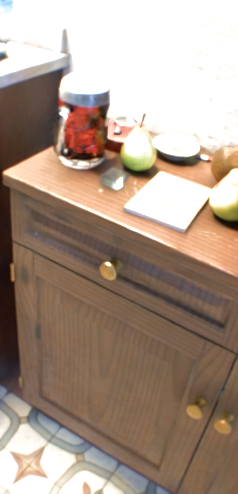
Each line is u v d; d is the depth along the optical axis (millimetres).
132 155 812
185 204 761
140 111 1000
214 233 716
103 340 910
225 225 738
